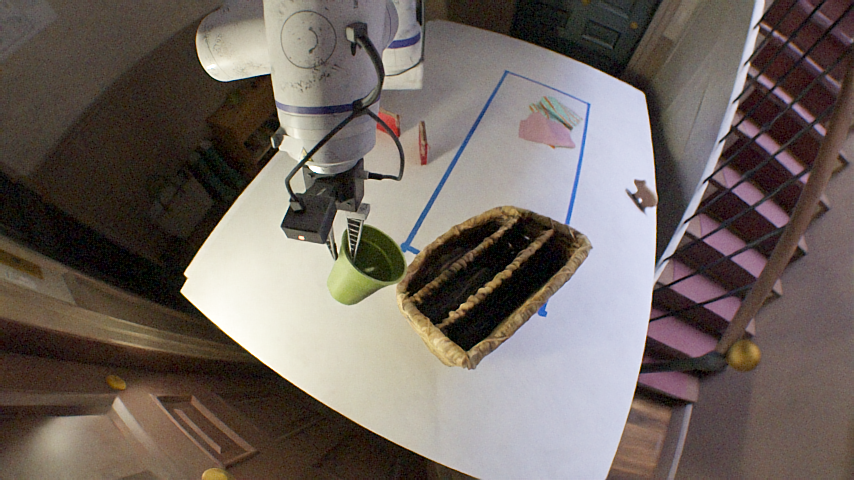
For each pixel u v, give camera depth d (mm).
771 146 643
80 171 861
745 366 370
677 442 992
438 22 1348
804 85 498
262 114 1636
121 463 225
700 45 799
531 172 855
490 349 387
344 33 161
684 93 929
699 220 886
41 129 598
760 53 560
